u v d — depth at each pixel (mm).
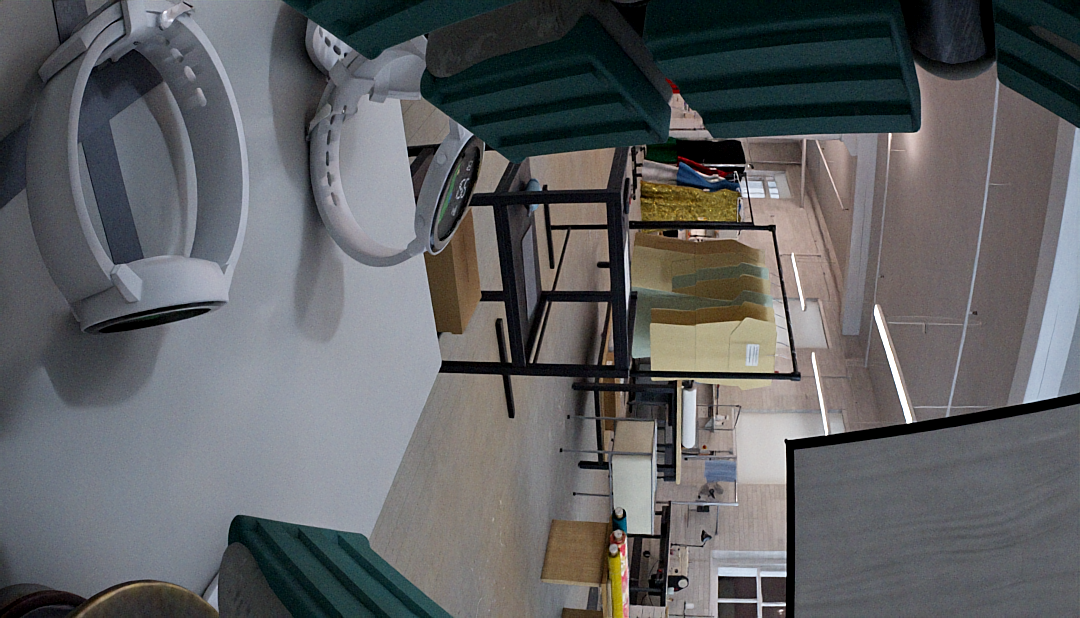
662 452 9417
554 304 4779
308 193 269
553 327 4753
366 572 68
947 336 6913
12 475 123
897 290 8993
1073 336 3975
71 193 118
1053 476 789
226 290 162
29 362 130
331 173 280
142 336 175
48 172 118
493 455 3348
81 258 125
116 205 161
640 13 64
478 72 72
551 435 4722
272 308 245
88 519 150
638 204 11970
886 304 9592
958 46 52
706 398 10758
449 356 2731
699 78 62
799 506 987
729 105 64
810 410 10233
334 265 293
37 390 133
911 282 8316
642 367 10583
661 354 3451
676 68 60
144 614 114
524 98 73
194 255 184
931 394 7447
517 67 69
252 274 232
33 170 120
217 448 211
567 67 67
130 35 135
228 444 217
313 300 276
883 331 6006
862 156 10032
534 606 4251
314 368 277
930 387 7493
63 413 142
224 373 216
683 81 63
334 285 293
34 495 130
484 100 76
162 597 120
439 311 2022
